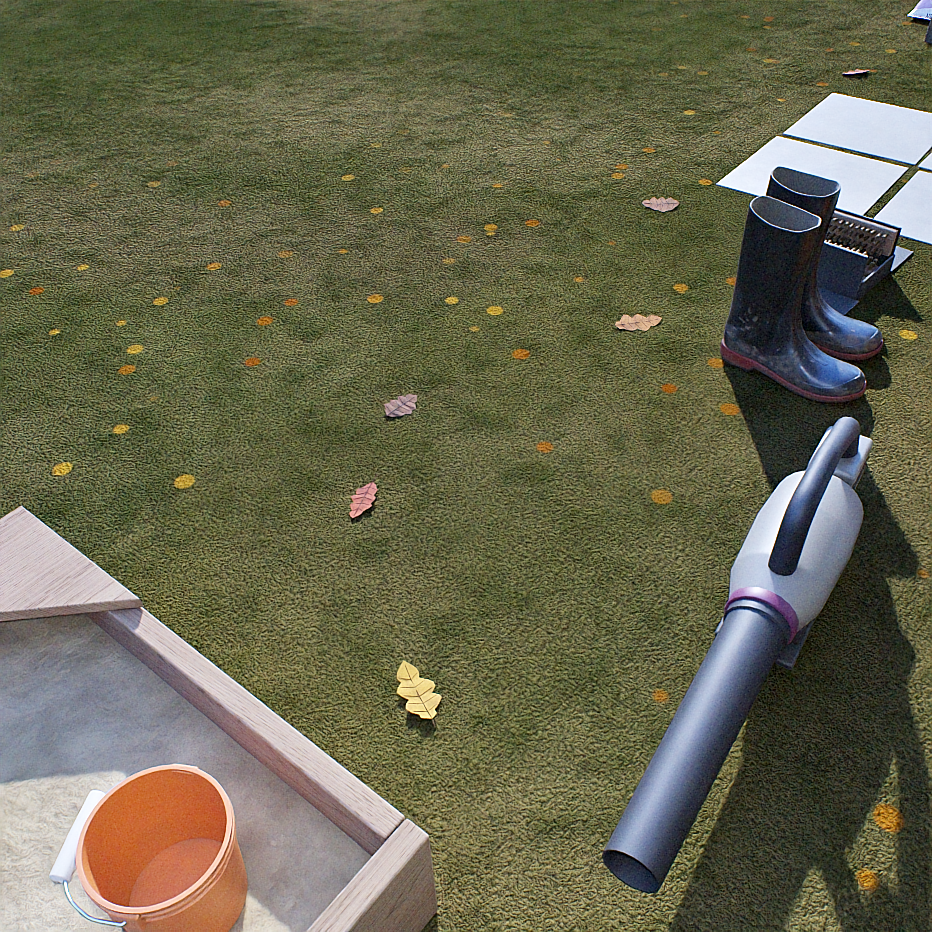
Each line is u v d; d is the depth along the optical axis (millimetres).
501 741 1321
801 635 1394
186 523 1669
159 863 1080
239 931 1025
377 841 1037
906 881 1157
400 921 1056
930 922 1120
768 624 1282
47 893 1063
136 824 1039
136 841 1050
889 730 1314
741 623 1284
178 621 1503
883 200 2497
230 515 1681
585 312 2138
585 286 2222
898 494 1664
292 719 1359
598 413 1863
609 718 1343
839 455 1324
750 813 1230
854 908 1135
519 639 1453
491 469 1749
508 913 1144
